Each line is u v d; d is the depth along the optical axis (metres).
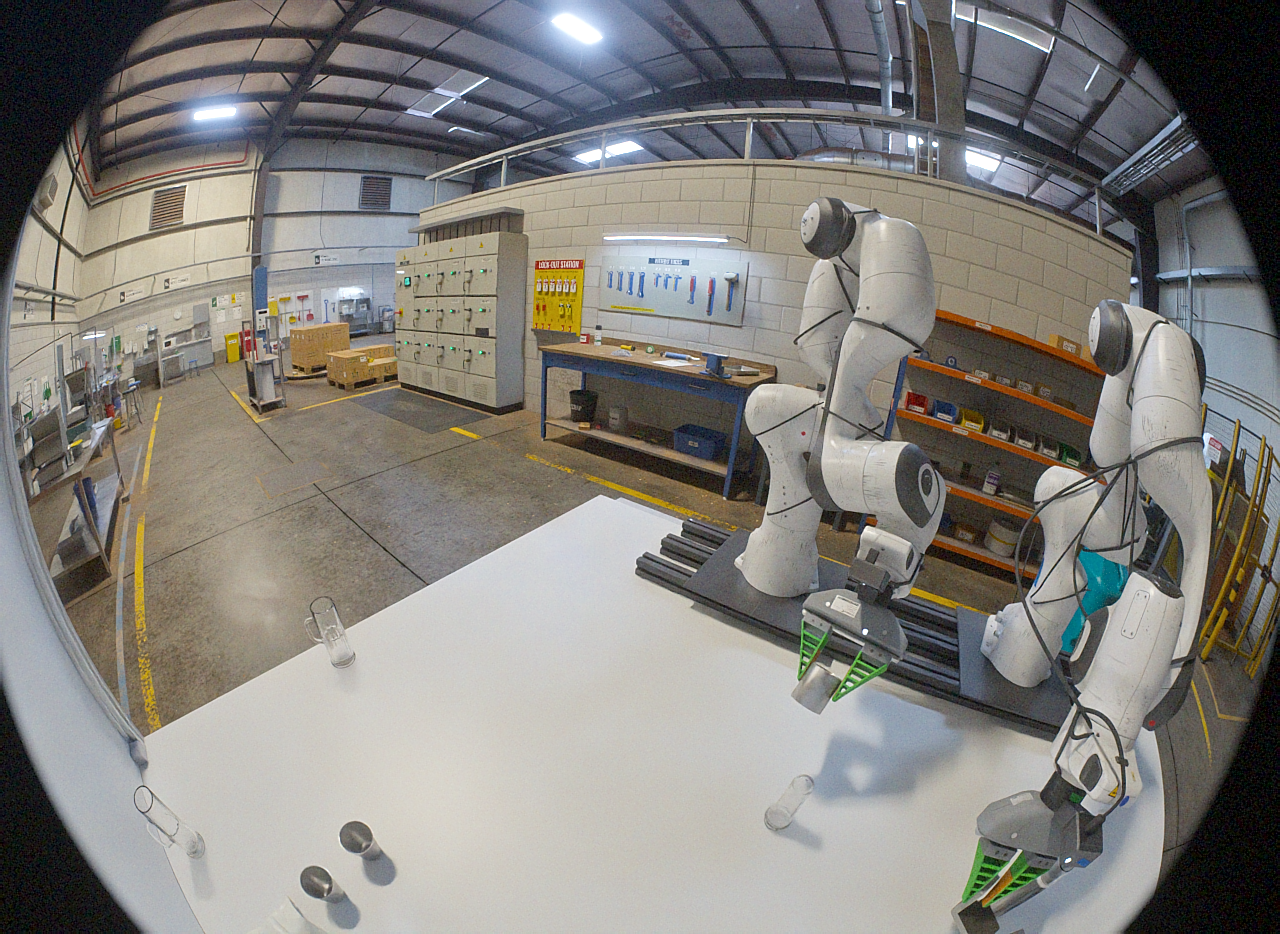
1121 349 0.268
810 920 0.300
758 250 3.157
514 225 4.407
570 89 9.699
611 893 0.347
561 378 4.699
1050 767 0.400
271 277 9.755
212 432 3.834
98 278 4.149
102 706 0.210
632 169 3.458
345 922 0.232
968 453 2.709
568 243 4.107
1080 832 0.113
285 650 1.466
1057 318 1.988
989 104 5.095
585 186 3.781
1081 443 2.103
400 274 5.191
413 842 0.362
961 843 0.343
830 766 0.508
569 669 0.670
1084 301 1.792
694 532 1.062
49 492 0.811
